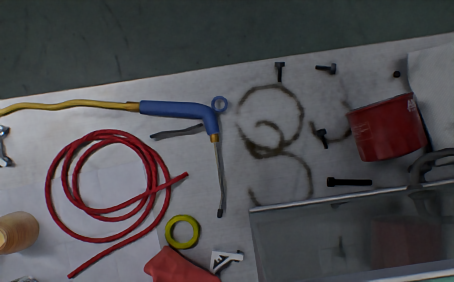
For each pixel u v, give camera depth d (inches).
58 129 26.40
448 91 25.34
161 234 26.08
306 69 26.27
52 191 26.25
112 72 60.68
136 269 26.01
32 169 26.34
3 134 26.21
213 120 25.42
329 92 26.20
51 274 26.08
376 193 22.14
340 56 26.27
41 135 26.40
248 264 25.94
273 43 60.45
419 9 60.27
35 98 26.49
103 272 26.03
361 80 26.20
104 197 26.18
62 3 61.13
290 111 26.20
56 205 26.22
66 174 26.30
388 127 22.32
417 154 25.99
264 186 26.08
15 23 61.14
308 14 60.50
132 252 26.05
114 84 26.44
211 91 26.32
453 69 25.85
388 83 26.16
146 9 60.90
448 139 24.80
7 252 23.91
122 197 26.17
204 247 26.02
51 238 26.15
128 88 26.41
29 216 25.81
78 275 26.05
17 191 26.28
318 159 26.08
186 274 23.93
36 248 26.15
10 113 26.48
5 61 60.98
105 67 60.72
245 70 26.33
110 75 60.67
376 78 26.19
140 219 25.79
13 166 26.37
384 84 26.17
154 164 25.90
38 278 26.09
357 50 26.26
